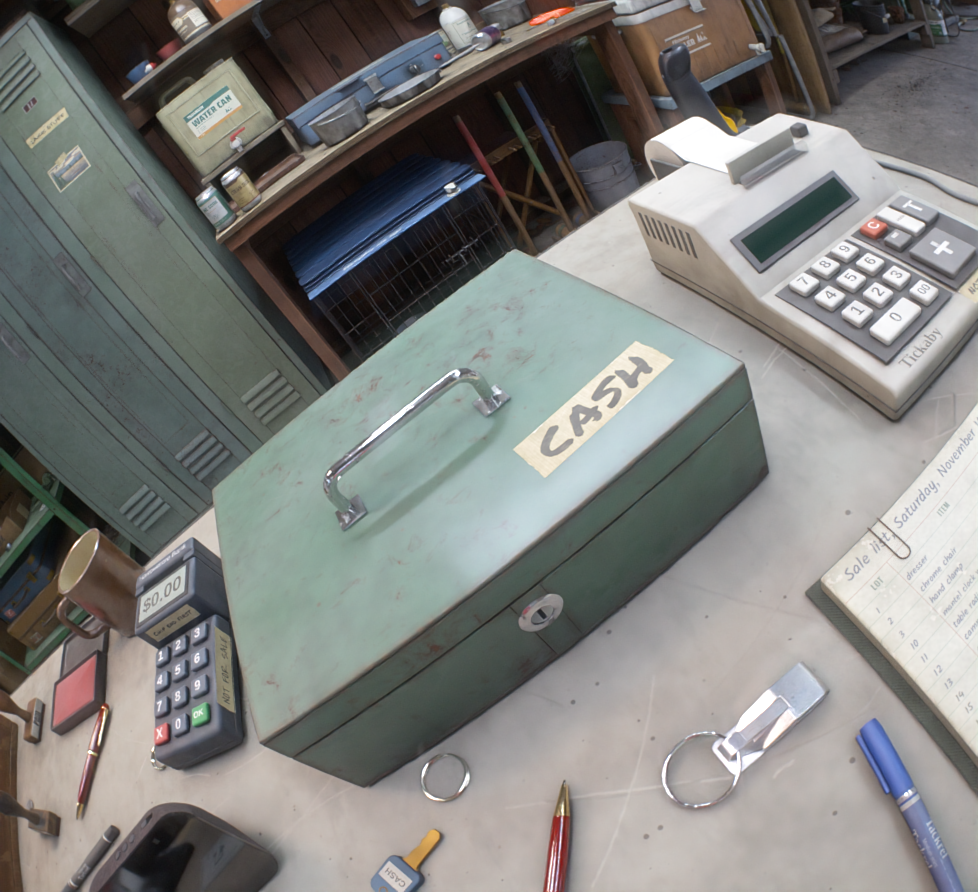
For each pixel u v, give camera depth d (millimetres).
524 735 301
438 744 320
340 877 280
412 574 290
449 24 1667
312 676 276
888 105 1809
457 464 326
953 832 146
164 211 1468
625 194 2032
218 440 1890
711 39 1615
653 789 247
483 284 444
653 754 260
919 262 317
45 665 611
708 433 284
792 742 227
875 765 190
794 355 374
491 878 249
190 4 1303
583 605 307
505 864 252
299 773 346
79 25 1167
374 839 292
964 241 303
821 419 332
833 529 286
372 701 277
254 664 300
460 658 287
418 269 2452
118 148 1311
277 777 351
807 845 188
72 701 502
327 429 416
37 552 1892
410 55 1562
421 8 1795
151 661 501
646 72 1698
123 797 396
